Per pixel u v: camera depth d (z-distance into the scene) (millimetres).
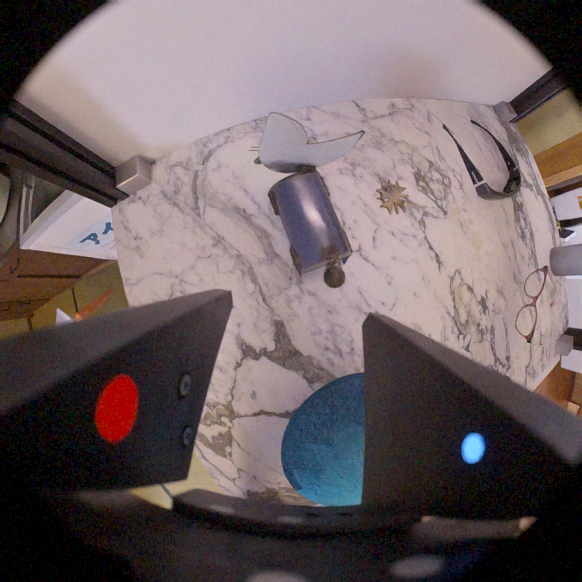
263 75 192
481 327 282
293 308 274
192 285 271
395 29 132
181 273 271
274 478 275
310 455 199
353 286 276
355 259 276
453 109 280
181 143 262
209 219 271
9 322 878
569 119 222
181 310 52
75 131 136
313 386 275
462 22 92
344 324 276
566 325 292
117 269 1160
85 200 382
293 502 276
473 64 168
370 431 66
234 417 273
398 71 210
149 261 270
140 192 268
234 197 272
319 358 275
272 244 274
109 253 745
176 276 271
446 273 279
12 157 72
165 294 270
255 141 272
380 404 65
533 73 127
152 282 270
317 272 275
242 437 273
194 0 69
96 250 658
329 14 115
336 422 208
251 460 274
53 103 83
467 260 280
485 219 282
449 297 280
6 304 633
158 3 57
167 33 93
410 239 278
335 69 203
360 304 276
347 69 205
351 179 276
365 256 276
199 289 271
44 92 64
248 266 273
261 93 222
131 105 155
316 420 224
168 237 270
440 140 279
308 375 275
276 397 274
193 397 60
